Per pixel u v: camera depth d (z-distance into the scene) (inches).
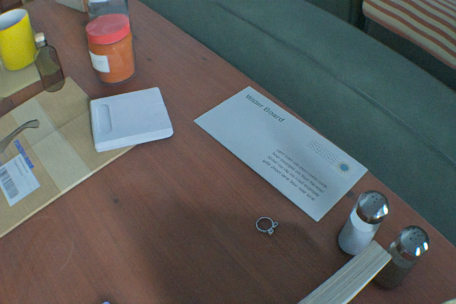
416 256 12.24
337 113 22.71
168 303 14.35
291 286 14.84
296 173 18.57
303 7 26.18
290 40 24.08
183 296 14.57
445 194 18.21
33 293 14.24
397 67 21.66
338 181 18.23
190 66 24.32
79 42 26.72
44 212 17.02
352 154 23.25
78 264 15.33
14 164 18.72
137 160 19.21
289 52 24.05
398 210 17.12
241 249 16.00
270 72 26.08
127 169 18.82
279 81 25.76
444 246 15.66
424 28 21.42
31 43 24.24
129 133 19.32
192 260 15.65
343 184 18.11
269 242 16.21
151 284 14.88
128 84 23.20
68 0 30.30
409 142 19.30
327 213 17.13
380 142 20.81
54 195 17.47
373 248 11.38
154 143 19.96
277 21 25.01
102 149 19.09
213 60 24.74
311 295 10.44
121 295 14.50
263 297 14.55
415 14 21.65
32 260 15.29
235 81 23.29
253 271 15.32
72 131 20.31
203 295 14.61
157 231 16.55
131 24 28.13
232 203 17.55
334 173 18.56
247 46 26.69
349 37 23.62
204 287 14.85
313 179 18.33
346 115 22.14
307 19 25.01
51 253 15.60
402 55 25.11
